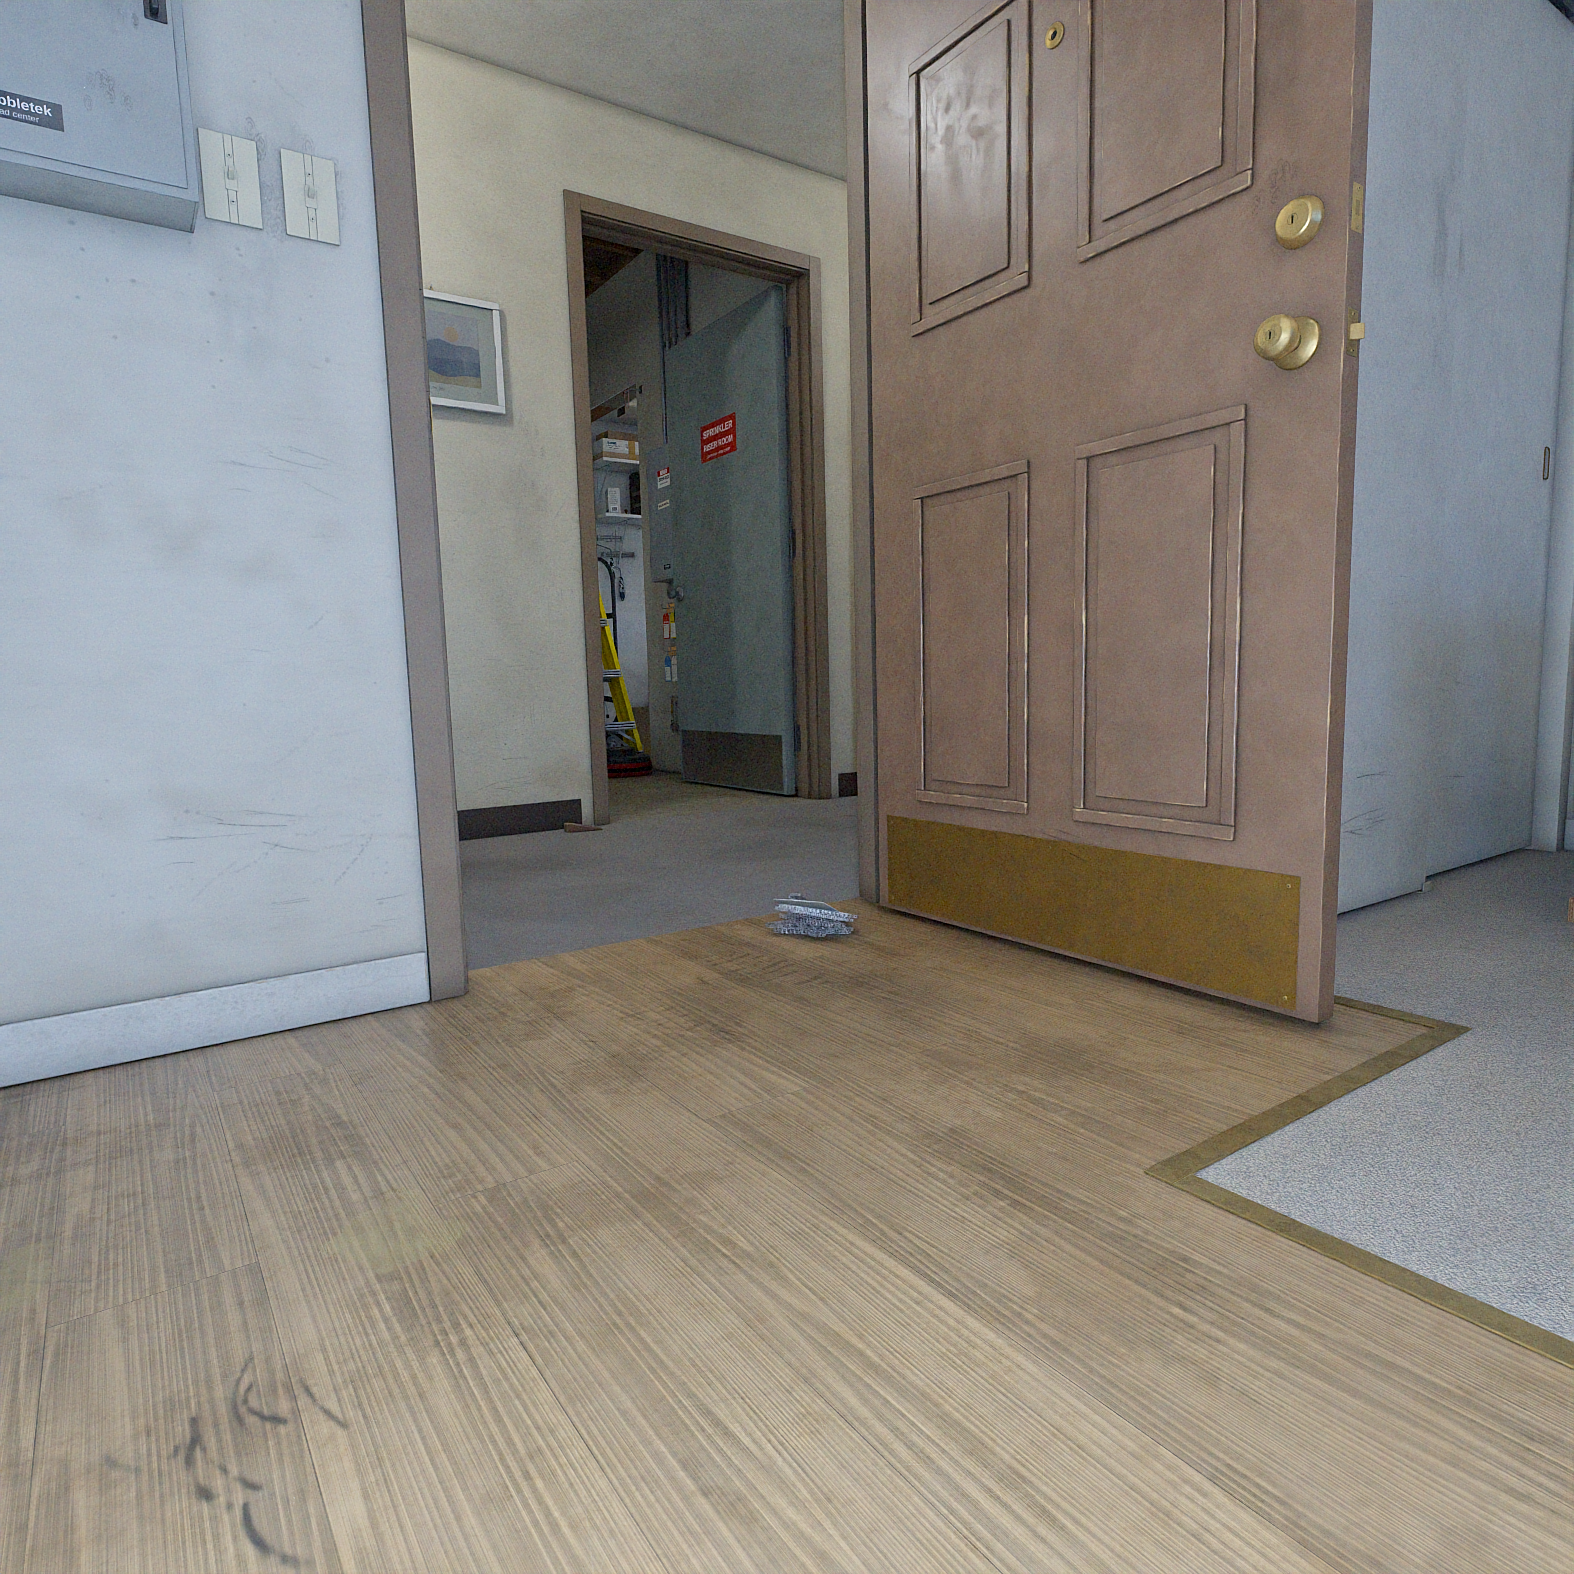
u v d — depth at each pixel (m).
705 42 2.994
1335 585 1.274
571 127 3.230
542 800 3.358
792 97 3.290
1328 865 1.322
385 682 1.507
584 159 3.263
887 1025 1.411
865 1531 0.578
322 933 1.484
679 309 4.774
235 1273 0.852
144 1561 0.571
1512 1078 1.176
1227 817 1.414
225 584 1.376
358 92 1.421
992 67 1.648
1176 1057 1.267
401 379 1.474
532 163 3.167
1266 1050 1.282
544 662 3.323
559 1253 0.868
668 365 4.625
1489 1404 0.663
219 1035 1.405
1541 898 2.050
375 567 1.485
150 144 1.202
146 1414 0.687
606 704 6.359
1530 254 2.283
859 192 2.009
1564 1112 1.085
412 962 1.550
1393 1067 1.210
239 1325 0.781
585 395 3.317
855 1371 0.711
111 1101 1.220
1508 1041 1.290
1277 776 1.356
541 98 3.167
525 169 3.156
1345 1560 0.551
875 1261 0.844
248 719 1.406
